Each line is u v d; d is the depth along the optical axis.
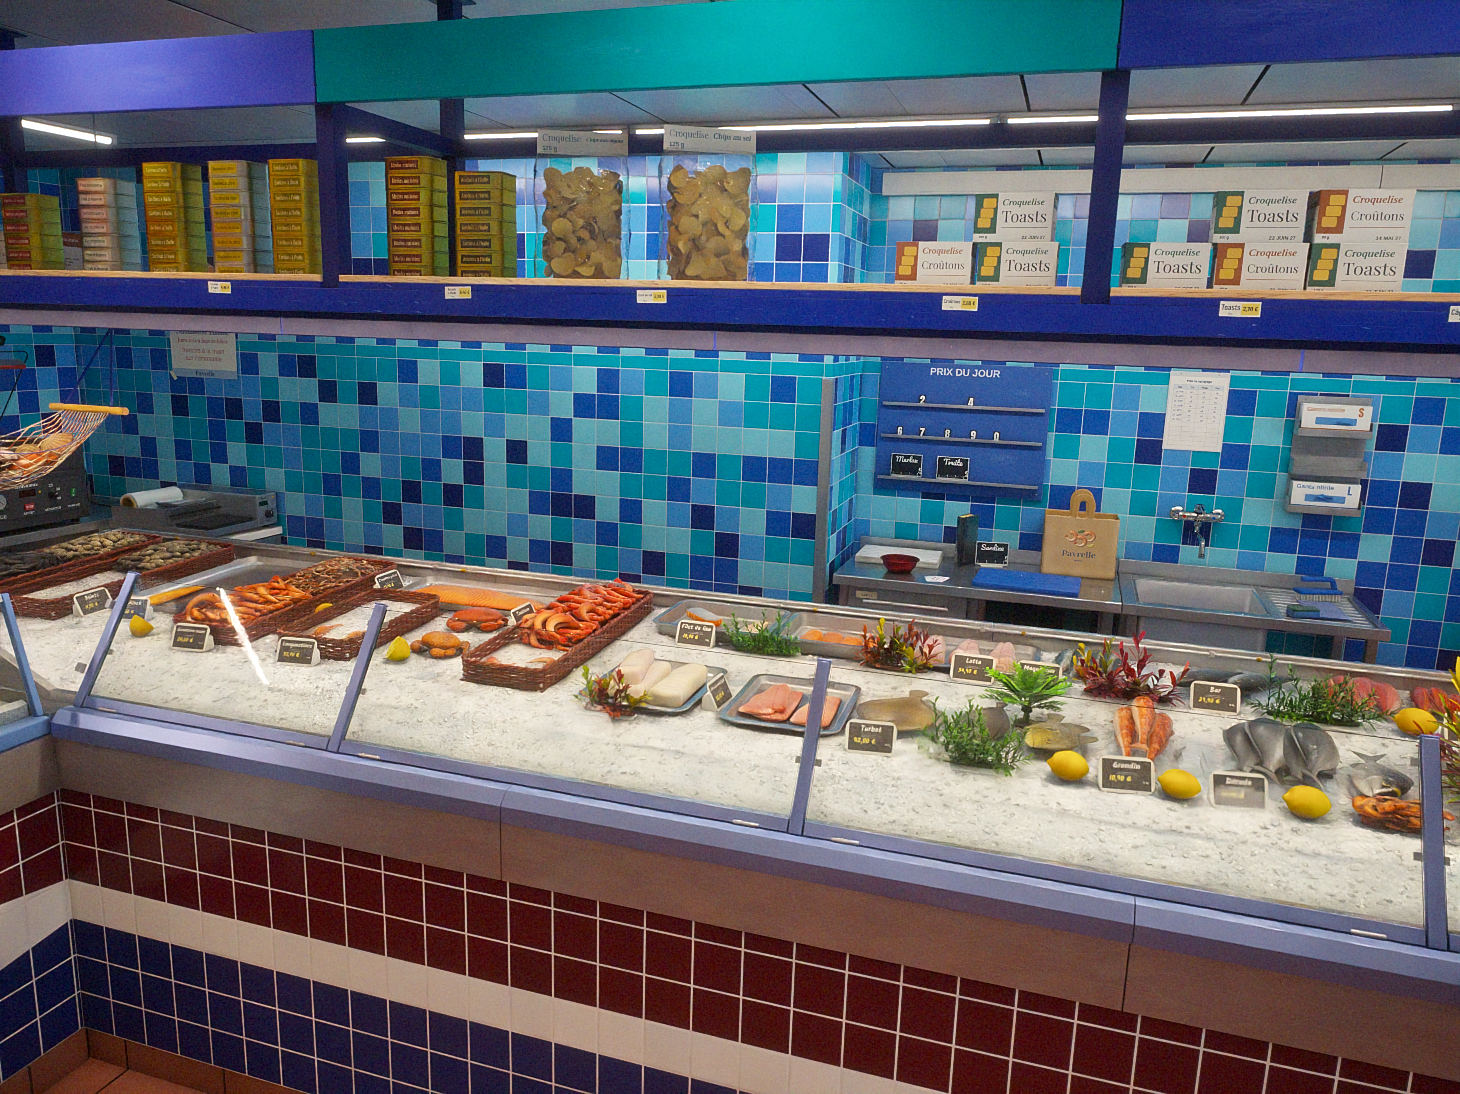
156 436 5.138
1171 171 4.046
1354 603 4.001
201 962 2.426
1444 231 3.845
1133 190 4.102
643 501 4.390
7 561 3.095
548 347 4.399
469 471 4.624
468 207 1.932
